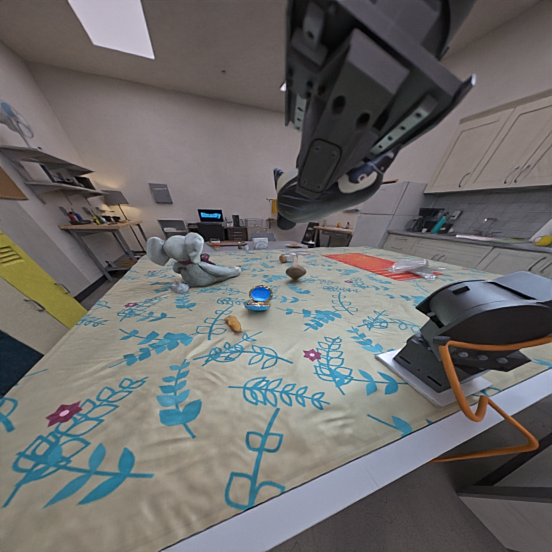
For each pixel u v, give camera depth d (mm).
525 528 535
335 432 215
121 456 189
